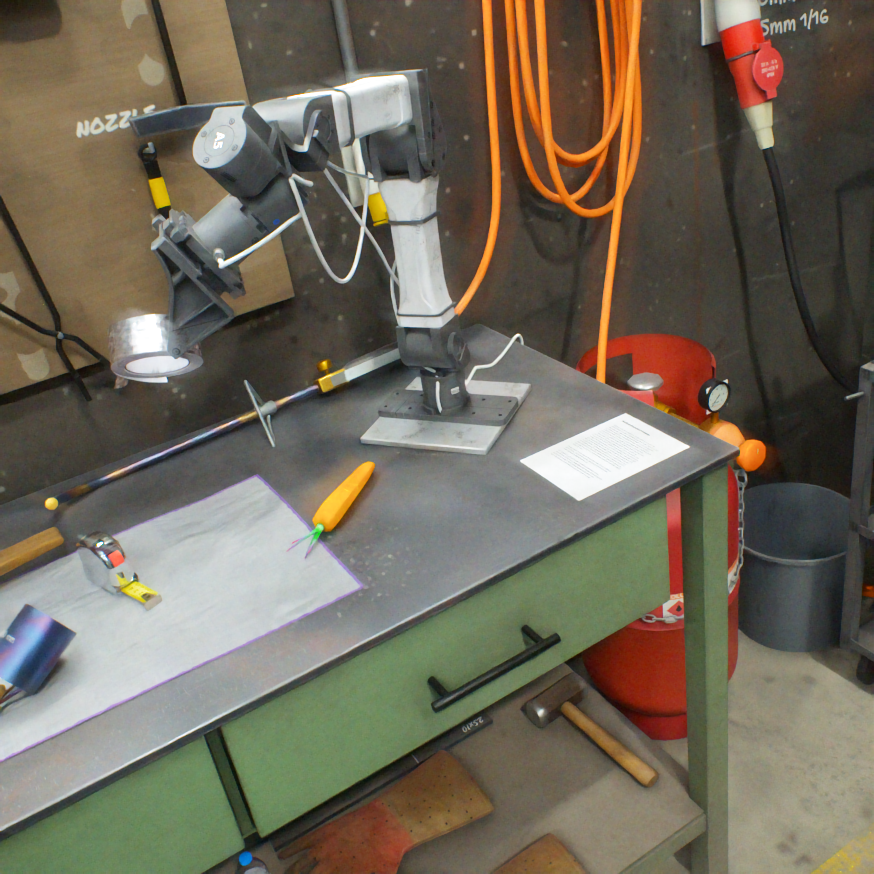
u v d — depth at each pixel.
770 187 1.927
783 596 1.974
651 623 1.696
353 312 1.515
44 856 0.854
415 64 1.423
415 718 1.047
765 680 1.992
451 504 1.157
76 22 1.146
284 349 1.473
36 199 1.190
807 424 2.283
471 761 1.655
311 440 1.355
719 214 1.876
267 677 0.932
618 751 1.593
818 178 1.993
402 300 1.242
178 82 1.200
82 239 1.236
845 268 2.150
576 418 1.301
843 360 2.270
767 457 2.242
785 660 2.034
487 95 1.482
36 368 1.261
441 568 1.047
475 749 1.677
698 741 1.437
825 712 1.896
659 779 1.566
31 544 1.121
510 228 1.621
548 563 1.075
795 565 1.912
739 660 2.053
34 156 1.172
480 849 1.498
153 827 0.908
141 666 0.972
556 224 1.670
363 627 0.978
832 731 1.853
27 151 1.166
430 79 1.444
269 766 0.959
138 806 0.890
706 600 1.286
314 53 1.338
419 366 1.312
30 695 0.956
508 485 1.176
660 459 1.178
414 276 1.216
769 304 2.053
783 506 2.178
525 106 1.550
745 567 2.004
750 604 2.049
